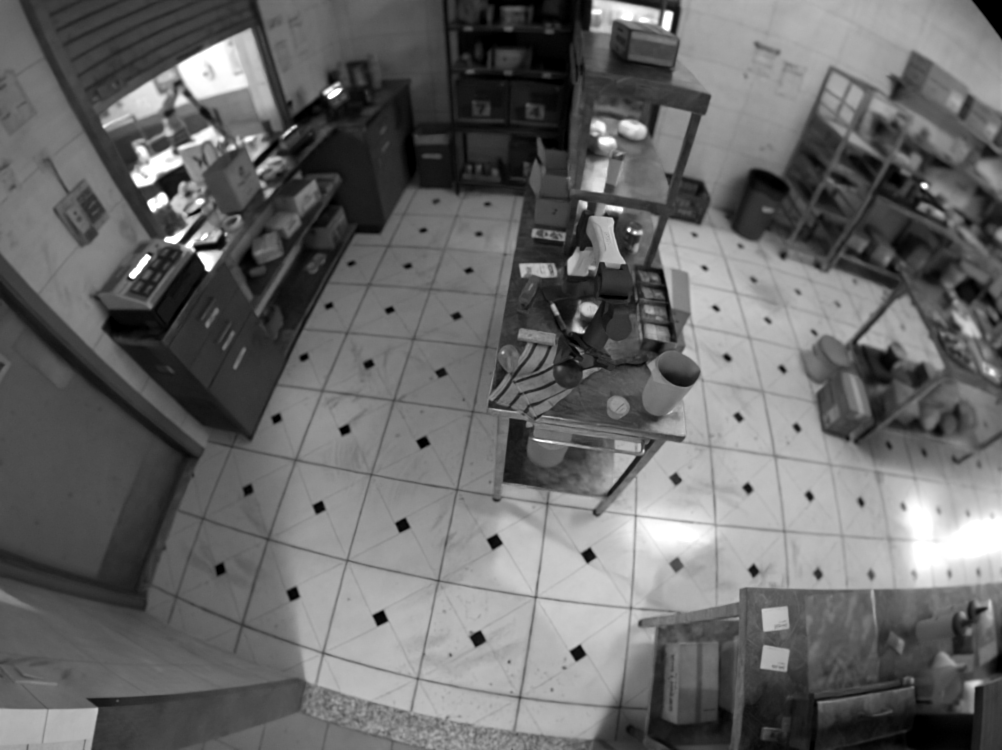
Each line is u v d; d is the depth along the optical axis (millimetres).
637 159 1340
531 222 1599
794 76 1910
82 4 675
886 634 738
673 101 878
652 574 1738
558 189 1632
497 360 1249
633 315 1323
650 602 1676
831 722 587
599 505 1805
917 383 1888
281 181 1908
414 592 1765
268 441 2178
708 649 1233
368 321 2572
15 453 1077
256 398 2091
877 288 2690
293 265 2761
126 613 1466
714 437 2059
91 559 1478
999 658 563
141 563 1814
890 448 1926
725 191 2997
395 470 2063
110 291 1267
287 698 1396
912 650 692
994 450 1794
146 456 1837
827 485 1860
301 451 2138
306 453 2131
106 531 1579
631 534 1839
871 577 1568
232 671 1301
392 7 2211
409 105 2915
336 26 2360
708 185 3006
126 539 1711
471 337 2461
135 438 1750
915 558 1561
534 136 2678
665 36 849
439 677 1578
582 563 1790
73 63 785
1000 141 1120
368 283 2754
